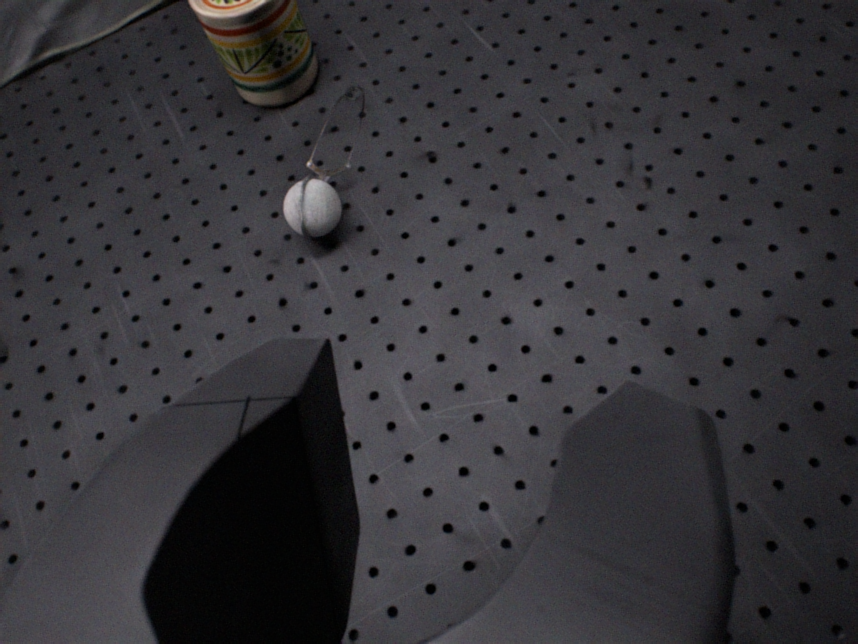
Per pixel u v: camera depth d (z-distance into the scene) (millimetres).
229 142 612
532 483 445
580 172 544
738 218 506
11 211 615
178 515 101
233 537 119
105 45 693
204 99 640
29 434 515
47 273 578
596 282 500
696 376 460
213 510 112
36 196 618
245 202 580
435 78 609
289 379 132
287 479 130
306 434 133
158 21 697
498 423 466
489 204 543
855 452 425
